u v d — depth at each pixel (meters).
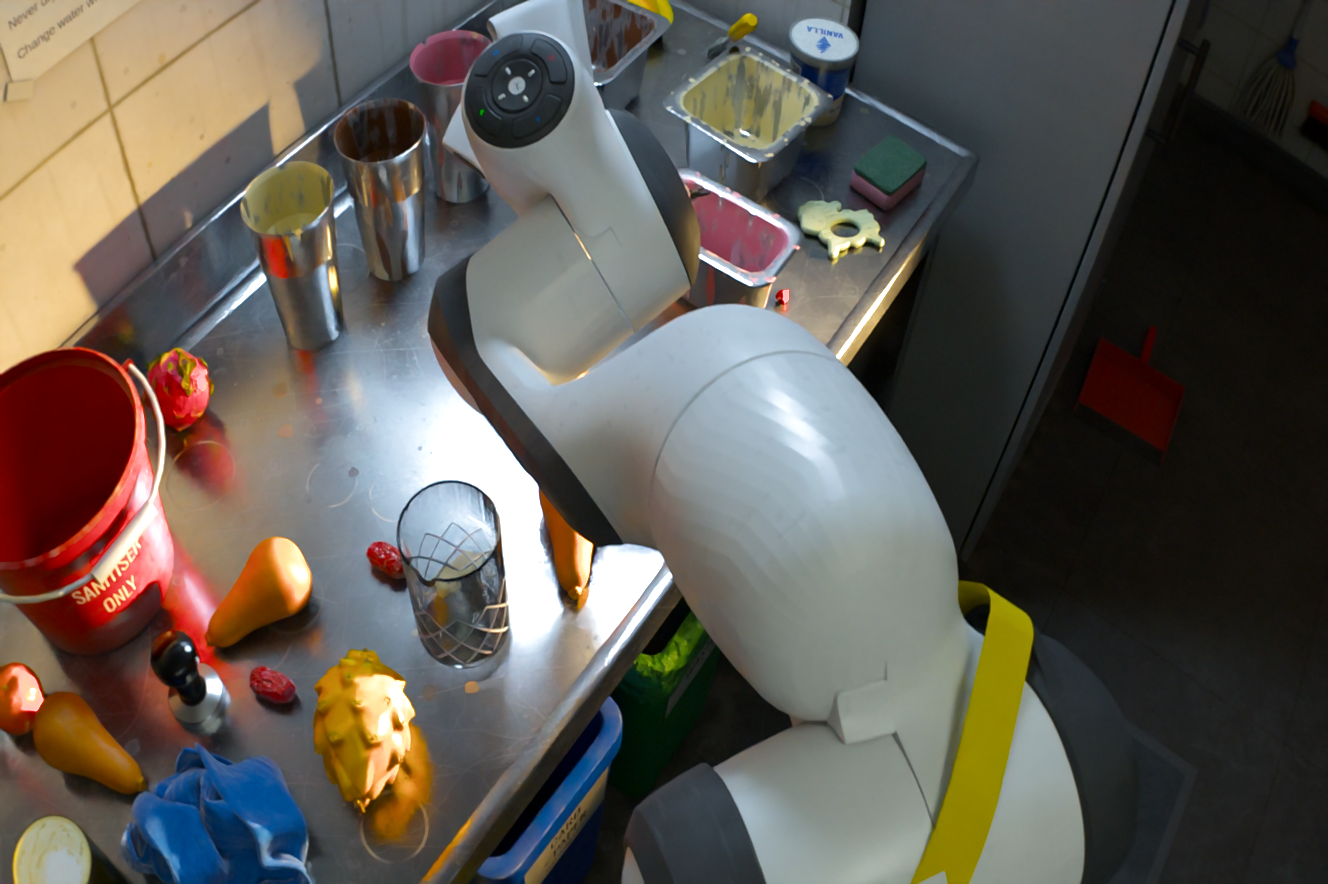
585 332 0.654
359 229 1.209
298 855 0.862
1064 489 2.282
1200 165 2.999
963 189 1.437
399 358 1.190
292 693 0.946
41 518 1.012
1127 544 2.210
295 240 1.056
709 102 1.374
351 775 0.861
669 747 1.804
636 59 1.400
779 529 0.381
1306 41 2.690
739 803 0.376
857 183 1.381
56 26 0.856
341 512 1.075
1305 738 1.959
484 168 0.663
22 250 0.940
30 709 0.887
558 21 1.232
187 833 0.825
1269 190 2.977
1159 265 2.718
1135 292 2.649
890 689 0.386
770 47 1.557
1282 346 2.593
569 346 0.655
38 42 0.846
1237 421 2.430
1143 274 2.691
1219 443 2.387
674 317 1.247
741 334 0.458
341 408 1.147
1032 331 1.633
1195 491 2.302
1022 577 2.151
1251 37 2.811
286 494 1.082
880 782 0.371
